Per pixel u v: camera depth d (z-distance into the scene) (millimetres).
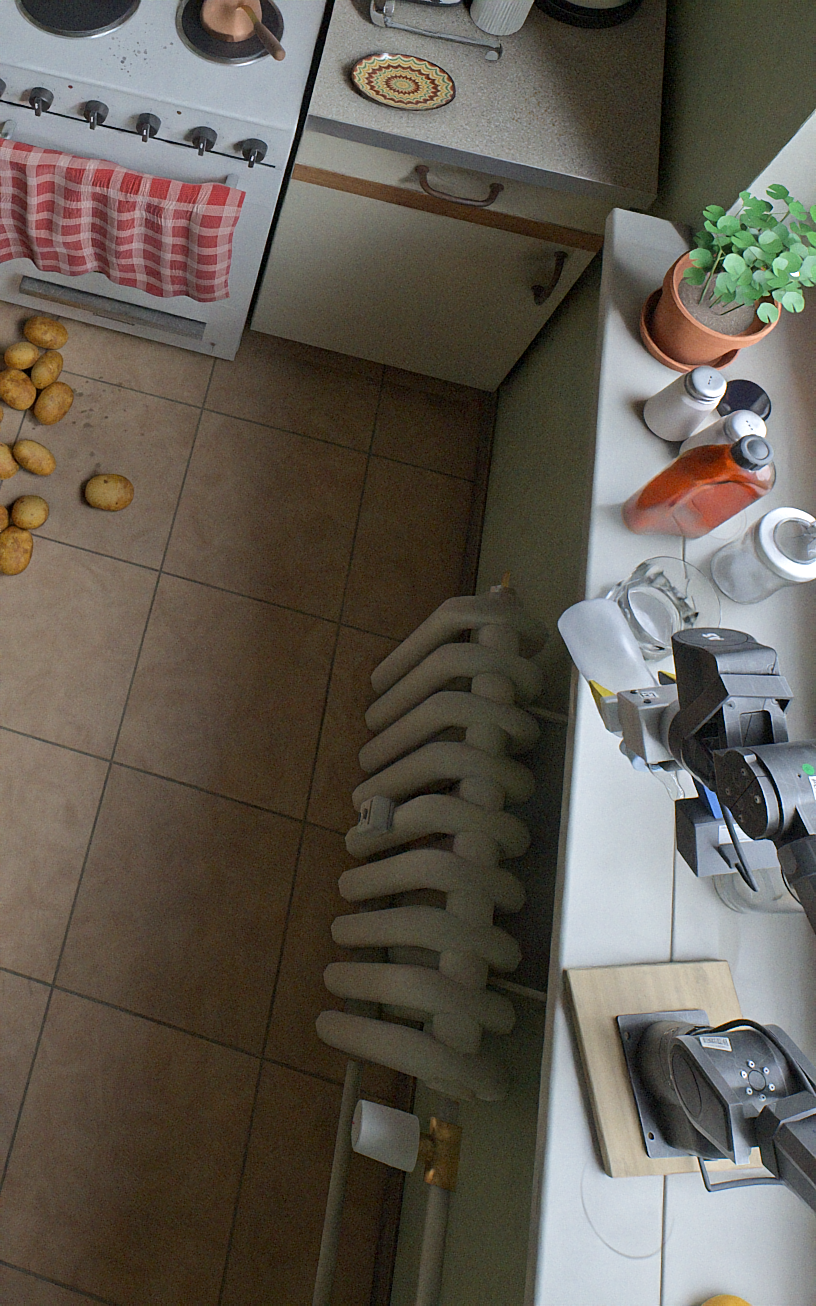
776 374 1399
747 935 1102
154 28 1775
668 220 1509
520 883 1362
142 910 1912
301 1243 1701
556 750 1521
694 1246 985
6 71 1765
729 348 1314
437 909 1345
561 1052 1053
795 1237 990
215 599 2170
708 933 1102
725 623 1249
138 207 1839
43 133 1863
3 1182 1731
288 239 2035
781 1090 905
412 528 2245
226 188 1781
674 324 1348
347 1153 1620
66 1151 1751
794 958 1093
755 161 1359
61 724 2055
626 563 1280
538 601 1750
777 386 1391
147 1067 1805
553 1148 1017
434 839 1937
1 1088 1788
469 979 1289
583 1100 1035
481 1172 1417
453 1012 1275
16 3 1791
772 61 1383
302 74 1735
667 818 1152
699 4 1702
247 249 1979
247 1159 1749
